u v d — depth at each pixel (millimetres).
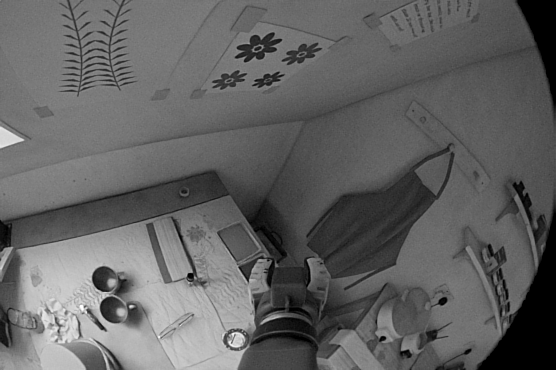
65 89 172
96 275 420
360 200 849
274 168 1324
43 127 230
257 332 91
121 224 632
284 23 187
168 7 126
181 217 726
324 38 227
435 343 327
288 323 89
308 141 1139
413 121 592
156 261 571
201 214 760
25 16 52
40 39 83
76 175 563
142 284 496
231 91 379
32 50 87
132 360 291
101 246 539
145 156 700
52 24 79
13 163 292
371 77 448
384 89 628
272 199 1546
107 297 372
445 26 147
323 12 169
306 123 1124
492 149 284
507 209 190
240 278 598
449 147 464
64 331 252
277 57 271
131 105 307
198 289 537
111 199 694
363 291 893
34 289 300
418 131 591
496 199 262
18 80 105
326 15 175
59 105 197
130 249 572
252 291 151
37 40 82
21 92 123
